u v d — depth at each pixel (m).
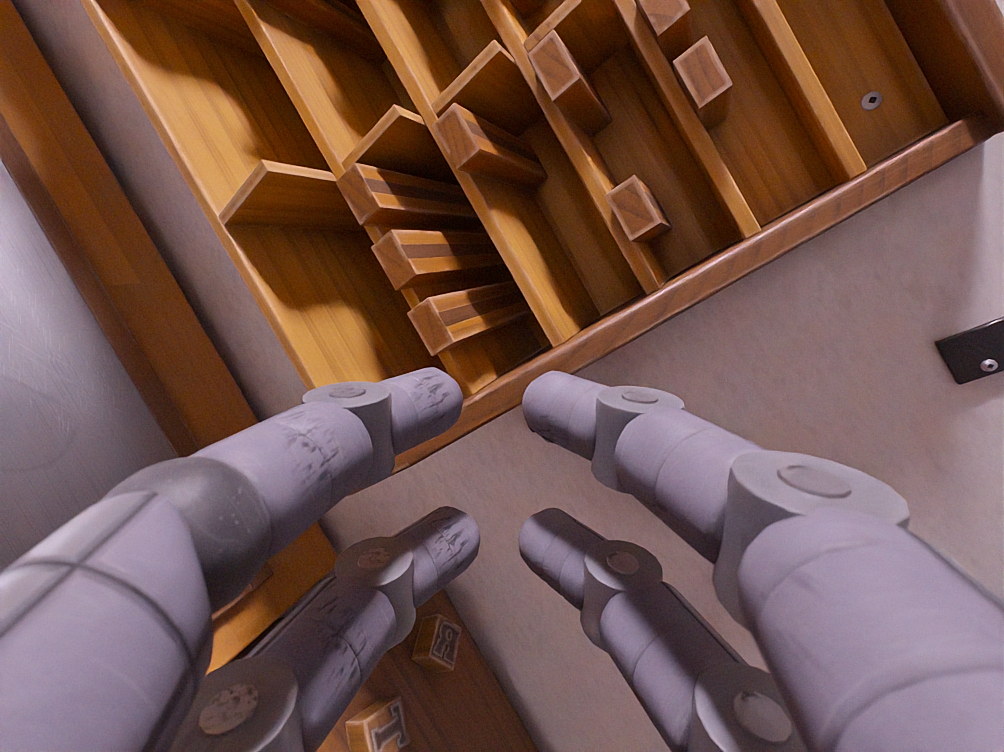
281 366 0.481
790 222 0.200
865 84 0.229
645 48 0.221
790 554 0.052
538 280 0.242
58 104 0.465
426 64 0.254
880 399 0.271
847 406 0.278
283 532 0.070
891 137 0.230
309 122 0.236
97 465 0.351
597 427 0.101
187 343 0.462
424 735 0.353
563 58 0.205
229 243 0.223
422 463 0.434
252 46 0.298
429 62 0.260
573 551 0.118
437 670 0.380
